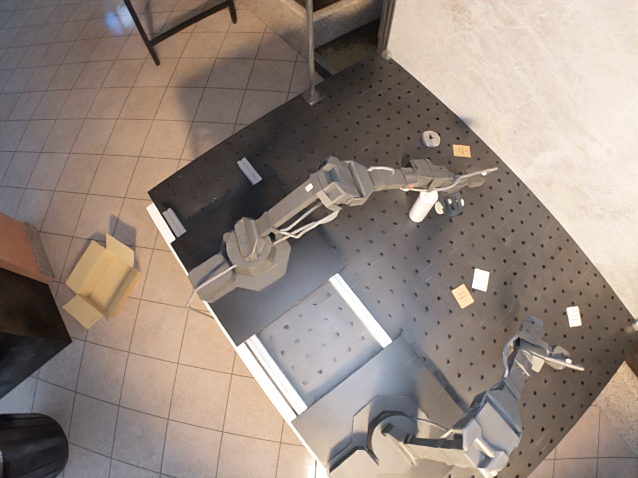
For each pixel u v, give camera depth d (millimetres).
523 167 1090
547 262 1040
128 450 1638
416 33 1110
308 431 875
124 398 1726
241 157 1171
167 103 2320
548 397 912
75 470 1590
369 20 2333
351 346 978
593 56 658
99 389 1738
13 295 1521
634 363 1286
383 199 1114
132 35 2585
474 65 999
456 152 1165
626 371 1323
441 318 996
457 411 881
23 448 1288
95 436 1656
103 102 2355
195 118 2269
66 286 1923
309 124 1208
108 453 1629
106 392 1734
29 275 1751
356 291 1026
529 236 1069
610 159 779
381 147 1174
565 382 924
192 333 1836
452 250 1059
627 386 1325
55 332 1707
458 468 863
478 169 939
